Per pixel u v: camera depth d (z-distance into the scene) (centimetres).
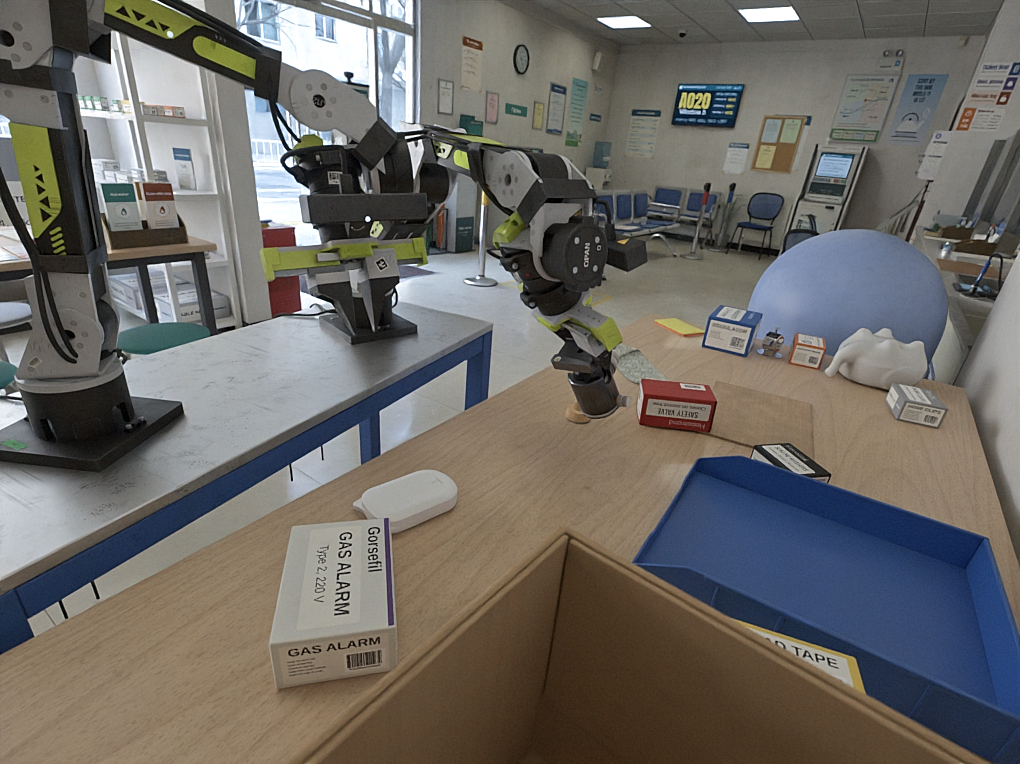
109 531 48.8
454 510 59.9
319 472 198.7
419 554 53.1
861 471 75.1
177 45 47.2
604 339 56.5
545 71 695.9
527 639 27.8
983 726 37.8
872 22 589.1
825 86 697.3
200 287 207.3
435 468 67.2
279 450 65.9
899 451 81.6
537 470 68.7
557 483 66.4
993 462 85.1
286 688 39.3
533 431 78.1
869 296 120.3
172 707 37.4
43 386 54.1
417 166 68.5
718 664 23.7
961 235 412.9
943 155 503.8
